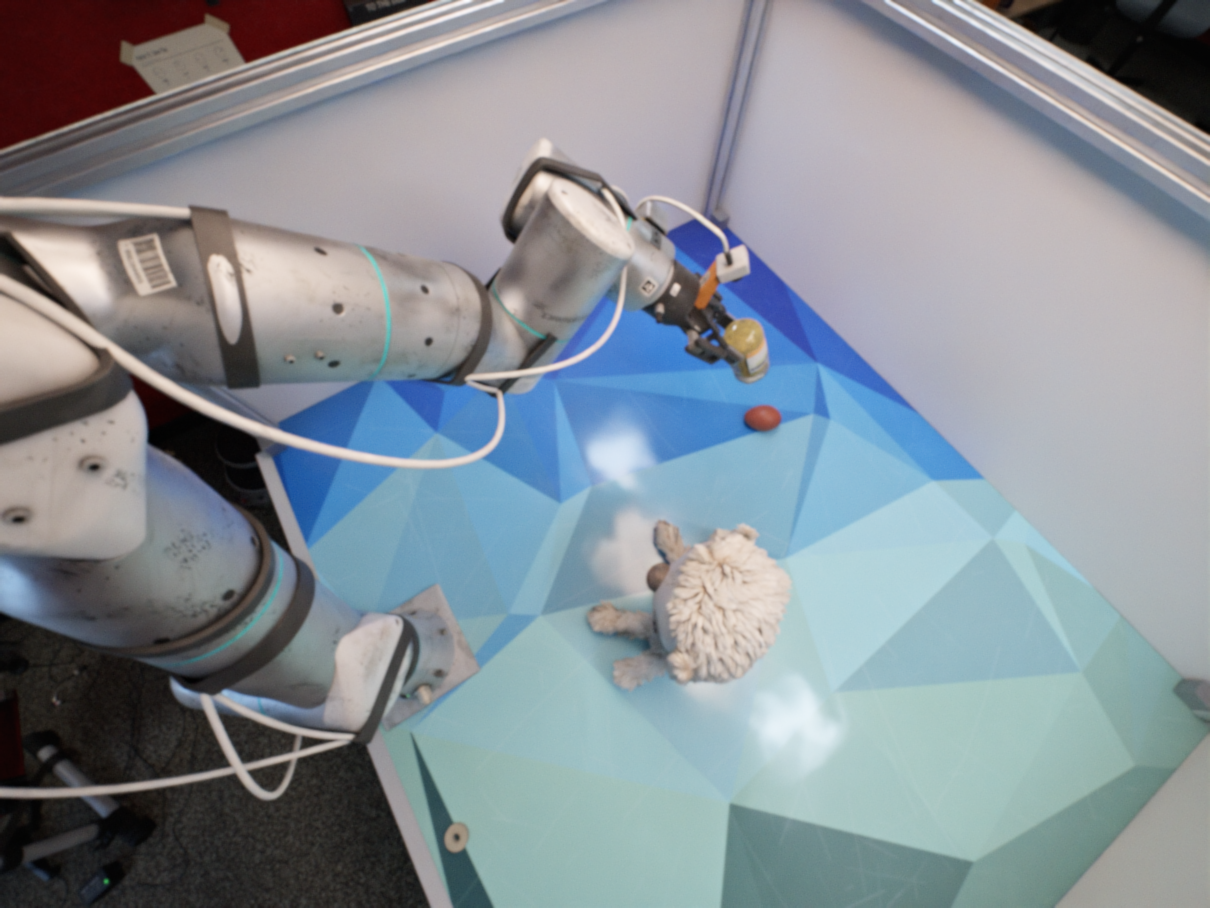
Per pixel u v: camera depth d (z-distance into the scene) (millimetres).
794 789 753
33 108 955
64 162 499
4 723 1419
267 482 966
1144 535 753
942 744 776
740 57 906
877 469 970
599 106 843
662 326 1114
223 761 1386
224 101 534
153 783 334
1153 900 615
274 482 966
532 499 947
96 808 1294
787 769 764
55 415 163
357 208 752
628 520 929
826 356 1079
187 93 529
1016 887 700
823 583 880
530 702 804
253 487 1674
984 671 819
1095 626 847
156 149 534
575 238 391
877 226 880
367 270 311
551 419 1017
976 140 677
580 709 800
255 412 944
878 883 704
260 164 633
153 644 263
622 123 898
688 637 558
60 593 211
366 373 340
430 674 771
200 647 285
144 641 258
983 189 702
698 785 756
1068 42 2875
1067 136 591
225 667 312
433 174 777
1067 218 634
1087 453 766
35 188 505
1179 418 638
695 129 1009
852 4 721
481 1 601
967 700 802
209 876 1278
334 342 299
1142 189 557
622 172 994
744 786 755
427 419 1019
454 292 368
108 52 948
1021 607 861
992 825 732
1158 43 2882
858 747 775
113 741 1405
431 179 781
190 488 258
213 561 268
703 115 990
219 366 261
